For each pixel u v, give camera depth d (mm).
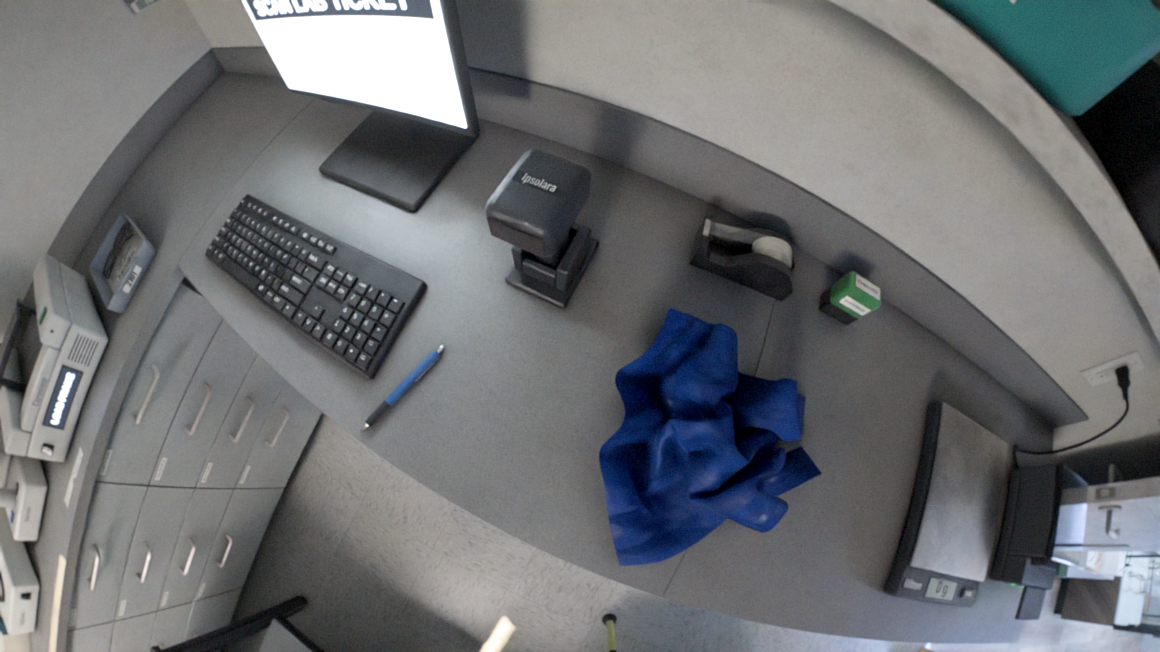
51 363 259
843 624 274
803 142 351
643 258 468
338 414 385
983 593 240
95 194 487
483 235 479
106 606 269
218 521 706
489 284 452
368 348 398
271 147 565
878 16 58
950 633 226
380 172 507
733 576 319
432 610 966
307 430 1072
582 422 391
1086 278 167
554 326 433
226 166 554
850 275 382
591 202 501
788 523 339
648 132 450
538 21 374
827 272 467
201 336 583
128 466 409
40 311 255
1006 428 353
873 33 204
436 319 434
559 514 352
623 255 469
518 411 395
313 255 446
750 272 424
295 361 407
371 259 449
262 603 884
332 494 1110
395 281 437
